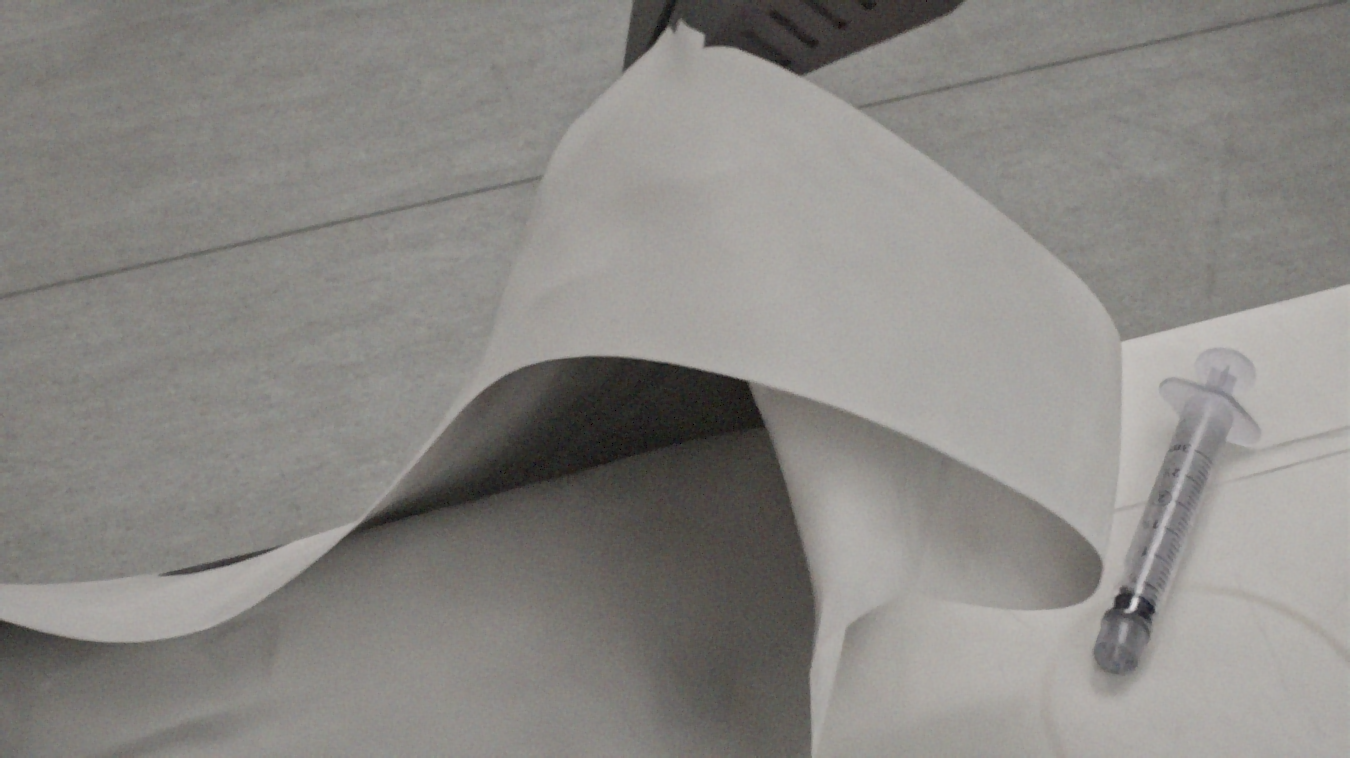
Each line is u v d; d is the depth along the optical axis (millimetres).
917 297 327
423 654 416
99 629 370
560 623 427
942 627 431
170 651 416
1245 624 429
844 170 319
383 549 441
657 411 633
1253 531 447
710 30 309
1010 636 429
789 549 441
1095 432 357
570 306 321
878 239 322
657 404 625
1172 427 471
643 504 456
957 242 334
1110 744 408
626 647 423
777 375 311
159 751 390
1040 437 342
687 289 311
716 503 454
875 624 432
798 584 432
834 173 318
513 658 418
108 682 409
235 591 393
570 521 450
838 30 305
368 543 445
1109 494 362
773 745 387
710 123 310
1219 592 435
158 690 405
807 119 315
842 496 345
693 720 405
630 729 406
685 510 454
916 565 363
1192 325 496
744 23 305
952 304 332
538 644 422
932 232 330
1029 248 347
